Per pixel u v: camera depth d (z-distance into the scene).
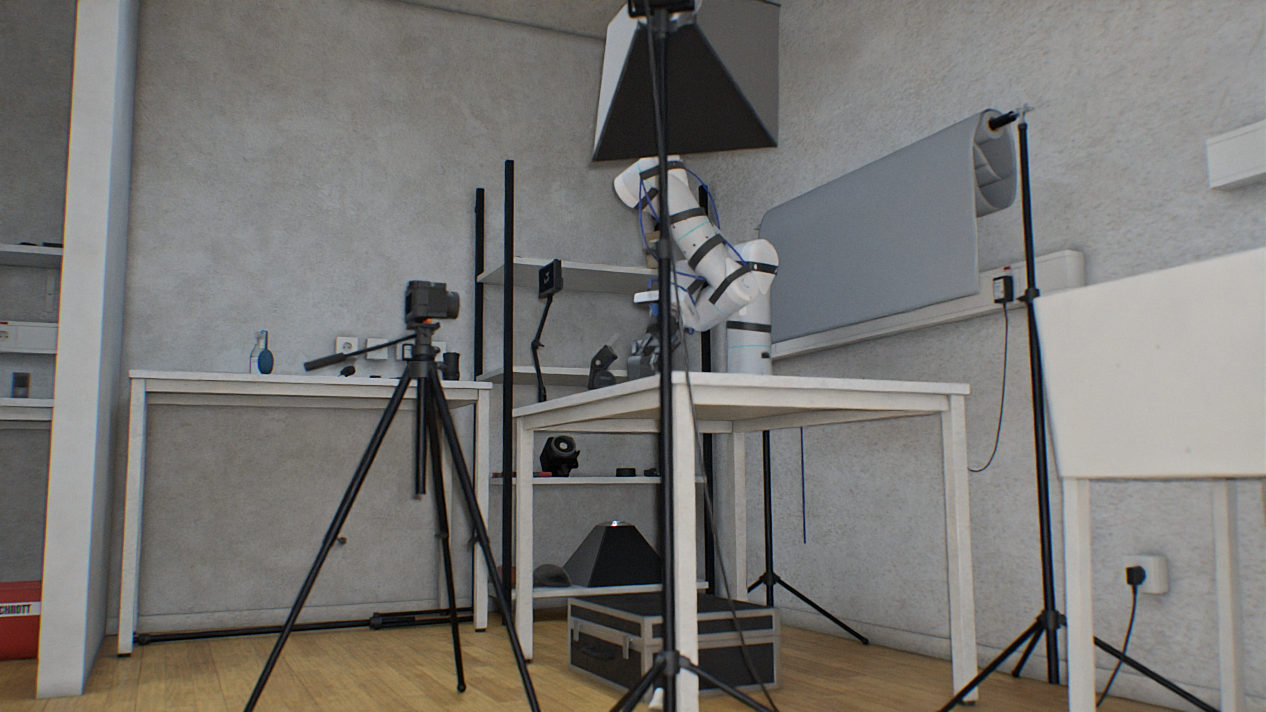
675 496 2.125
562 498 4.476
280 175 4.129
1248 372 1.563
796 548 3.739
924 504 3.119
